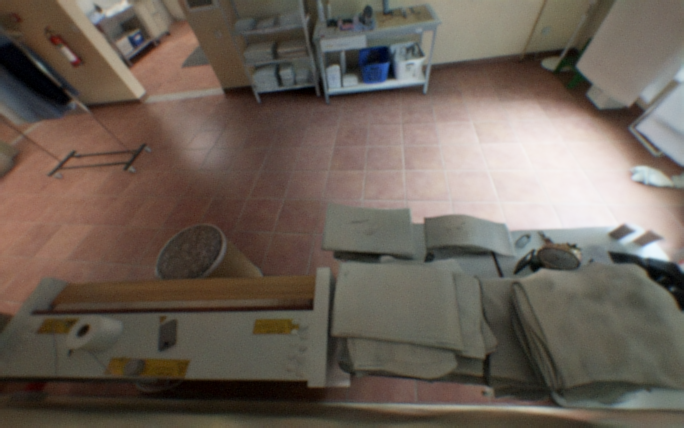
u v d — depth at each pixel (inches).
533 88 125.77
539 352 28.60
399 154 107.75
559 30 132.91
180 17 296.26
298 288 39.66
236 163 117.56
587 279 28.21
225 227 94.52
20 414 28.83
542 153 98.14
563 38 135.93
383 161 106.28
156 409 36.27
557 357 26.10
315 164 110.36
